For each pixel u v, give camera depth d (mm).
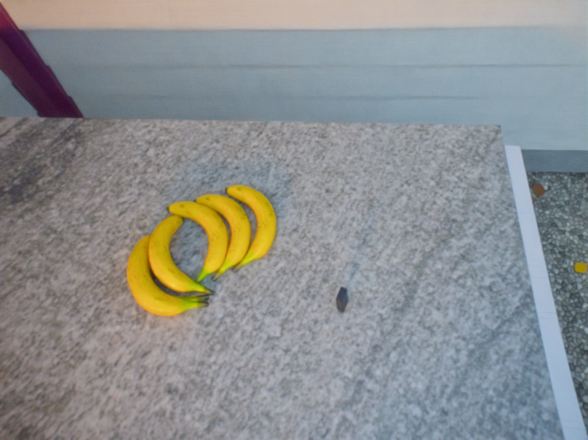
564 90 1630
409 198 940
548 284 831
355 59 1562
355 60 1565
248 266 872
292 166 1000
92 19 1491
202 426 726
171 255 893
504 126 1800
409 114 1764
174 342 800
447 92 1661
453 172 972
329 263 867
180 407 743
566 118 1739
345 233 901
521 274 840
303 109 1773
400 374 754
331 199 947
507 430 706
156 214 948
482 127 1038
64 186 999
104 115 1853
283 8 1423
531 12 1394
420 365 760
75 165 1031
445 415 719
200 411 738
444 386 741
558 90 1631
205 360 780
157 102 1786
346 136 1041
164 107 1804
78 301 851
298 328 802
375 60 1561
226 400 744
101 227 937
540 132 1814
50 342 813
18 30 1531
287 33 1501
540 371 749
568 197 1932
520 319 795
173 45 1561
